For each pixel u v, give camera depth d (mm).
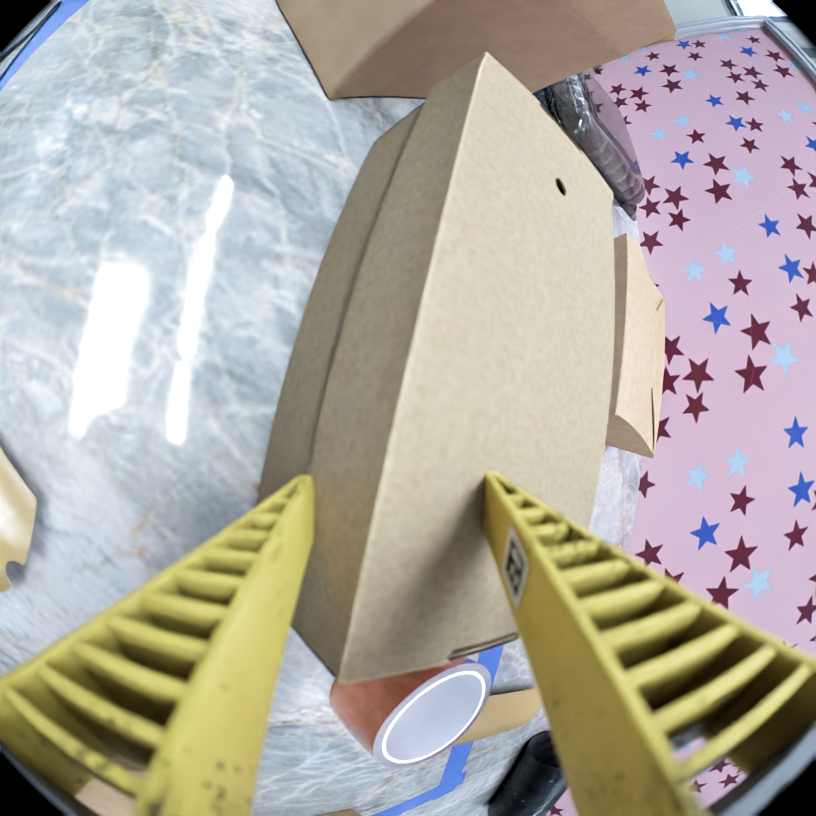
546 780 272
